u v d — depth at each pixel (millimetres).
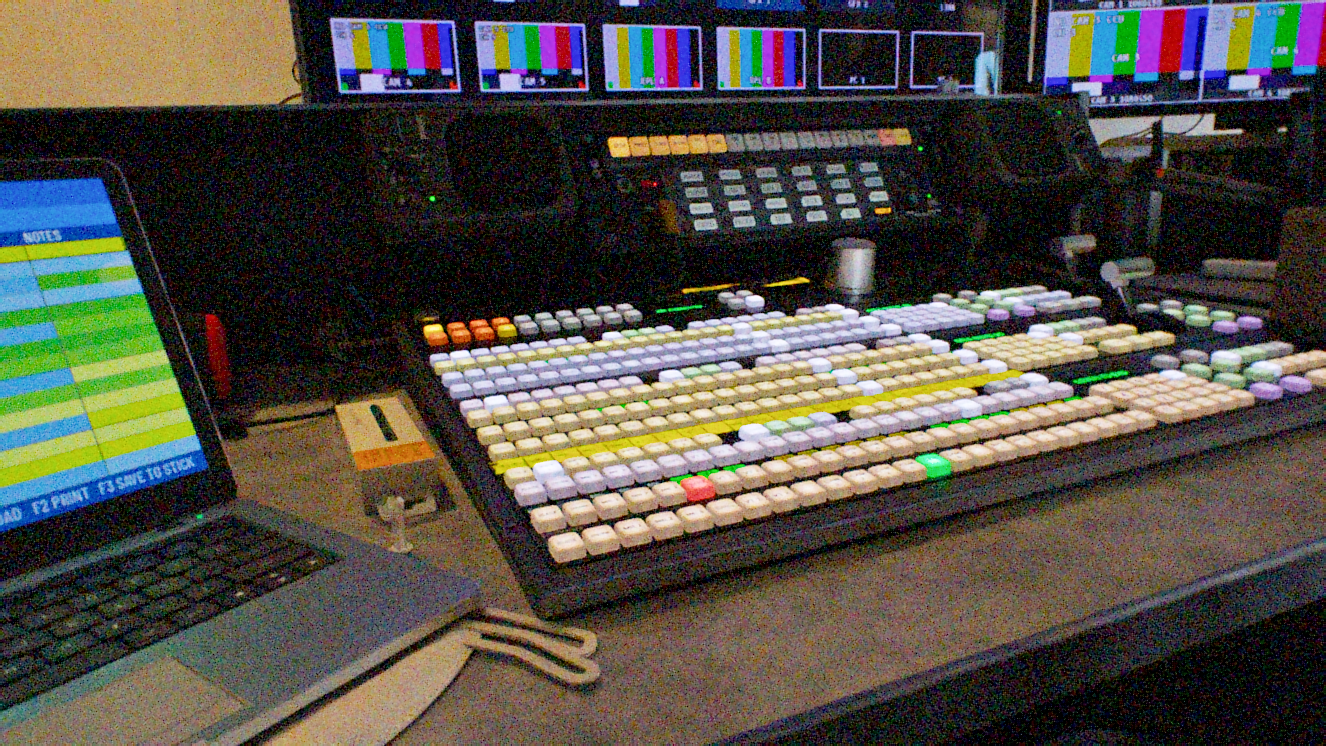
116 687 314
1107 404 562
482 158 809
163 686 313
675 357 676
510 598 394
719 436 531
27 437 429
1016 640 343
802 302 867
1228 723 986
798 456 485
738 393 596
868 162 1045
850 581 397
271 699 302
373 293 876
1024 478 468
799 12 1422
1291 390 598
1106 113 1657
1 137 779
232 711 297
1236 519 443
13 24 2257
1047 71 1640
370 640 337
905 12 1505
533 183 831
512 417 561
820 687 319
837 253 892
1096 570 397
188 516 472
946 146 1094
